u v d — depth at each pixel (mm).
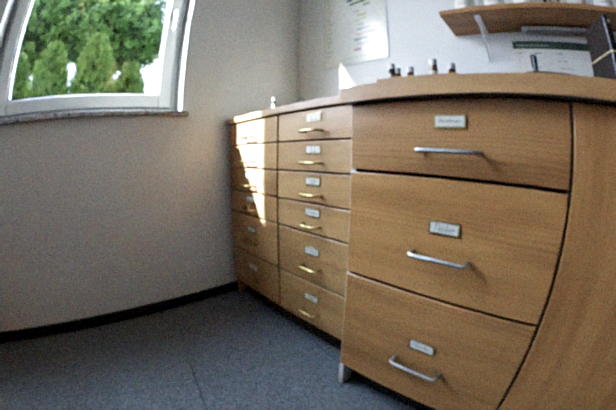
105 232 942
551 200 344
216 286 1373
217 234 1356
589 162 281
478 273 456
